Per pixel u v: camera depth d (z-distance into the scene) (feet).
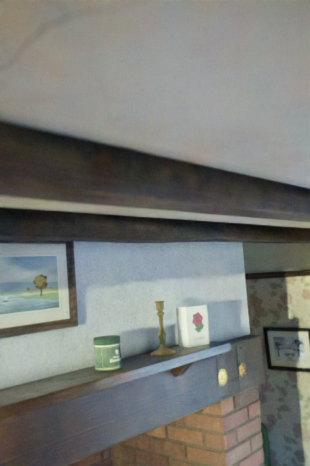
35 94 1.824
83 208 4.773
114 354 5.074
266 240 8.066
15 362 4.687
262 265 11.588
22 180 2.132
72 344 5.232
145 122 2.250
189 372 6.449
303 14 1.383
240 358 7.421
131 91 1.863
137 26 1.383
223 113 2.202
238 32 1.461
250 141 2.719
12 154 2.101
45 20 1.317
